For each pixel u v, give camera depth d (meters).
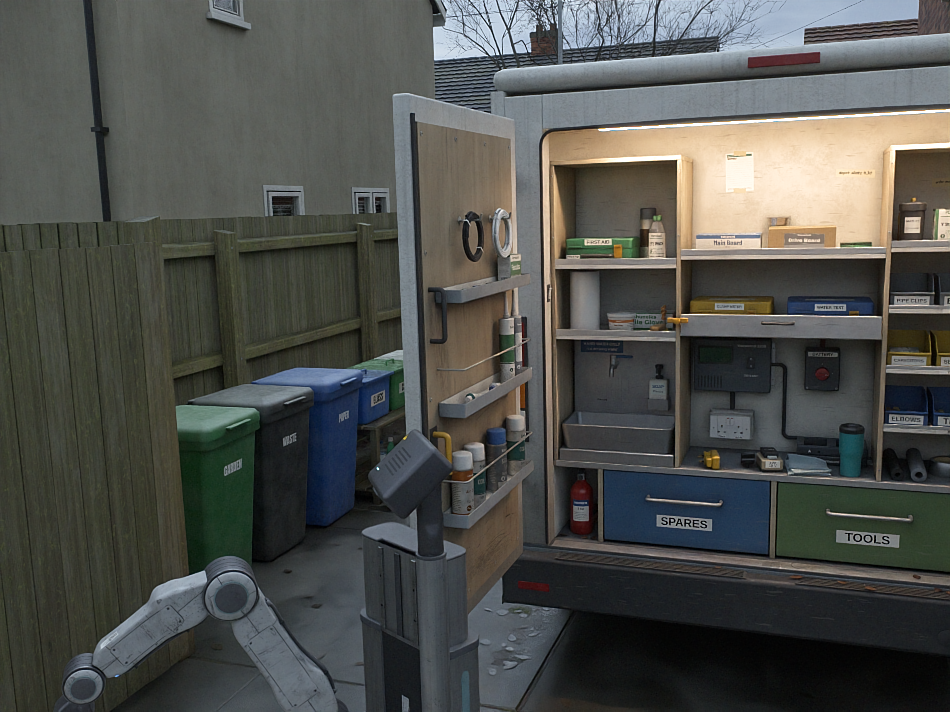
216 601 1.533
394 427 7.851
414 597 1.715
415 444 1.538
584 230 3.685
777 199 3.422
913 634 3.031
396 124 2.394
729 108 3.033
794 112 2.962
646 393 3.619
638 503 3.447
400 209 2.428
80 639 3.195
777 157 3.399
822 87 2.929
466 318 2.769
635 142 3.563
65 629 3.128
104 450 3.280
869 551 3.195
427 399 2.519
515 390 3.227
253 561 4.914
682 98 3.078
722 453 3.556
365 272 7.237
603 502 3.505
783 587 3.151
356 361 7.373
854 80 2.896
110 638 1.521
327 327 6.822
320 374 5.388
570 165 3.416
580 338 3.421
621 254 3.375
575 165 3.428
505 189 3.062
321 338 6.829
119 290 3.325
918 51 2.826
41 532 3.017
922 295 3.038
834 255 3.080
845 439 3.192
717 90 3.037
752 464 3.396
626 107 3.144
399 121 2.390
